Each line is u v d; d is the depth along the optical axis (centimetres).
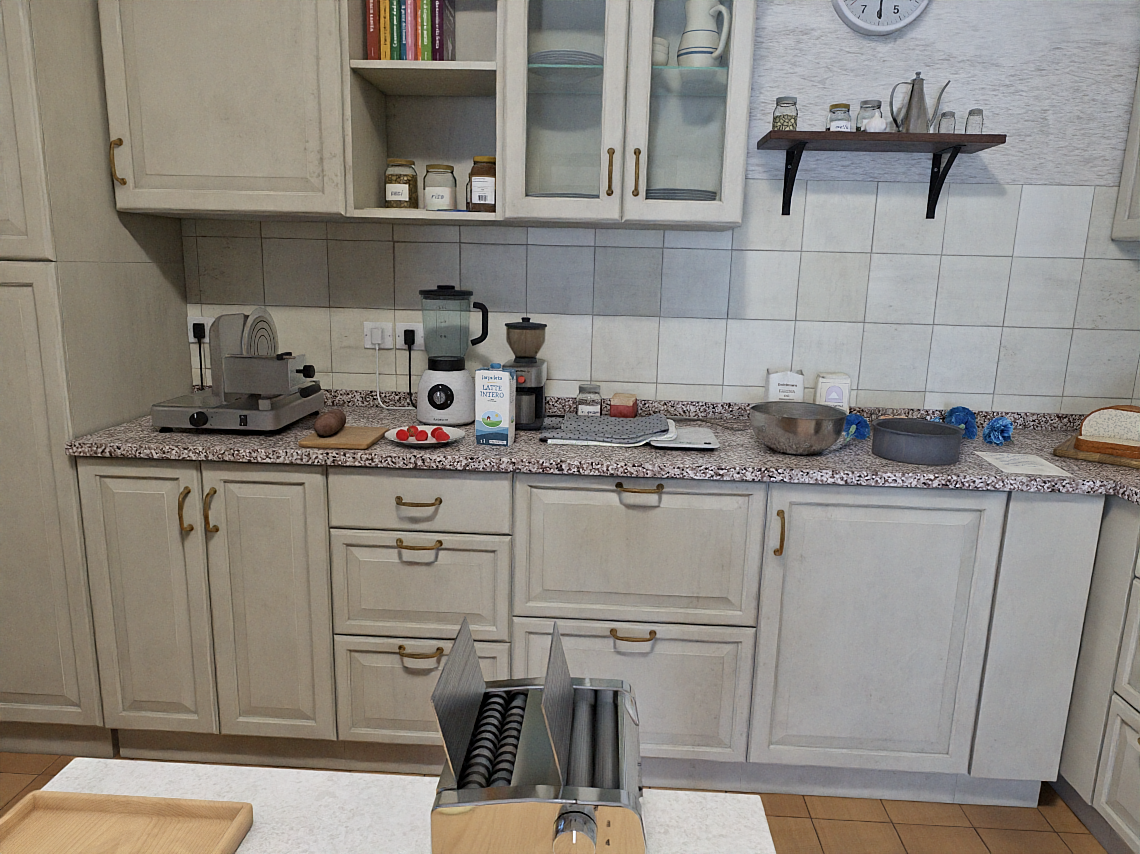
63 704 203.2
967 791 200.0
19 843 76.7
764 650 188.6
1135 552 170.6
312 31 188.2
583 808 65.0
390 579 190.0
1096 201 218.2
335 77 189.3
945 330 227.4
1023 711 188.4
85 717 202.5
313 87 190.8
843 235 223.5
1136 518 170.4
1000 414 229.7
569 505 183.9
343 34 189.0
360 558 189.5
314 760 207.7
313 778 88.3
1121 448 189.7
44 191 176.4
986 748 190.8
